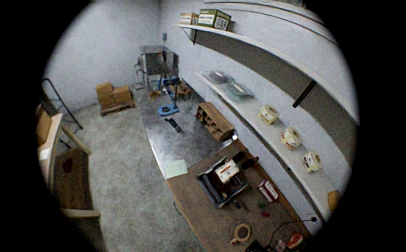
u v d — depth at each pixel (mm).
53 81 962
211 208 554
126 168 1337
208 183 580
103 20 977
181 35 1110
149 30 1611
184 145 827
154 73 1295
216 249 380
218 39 715
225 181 591
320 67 271
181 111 1083
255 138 745
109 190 1060
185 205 543
